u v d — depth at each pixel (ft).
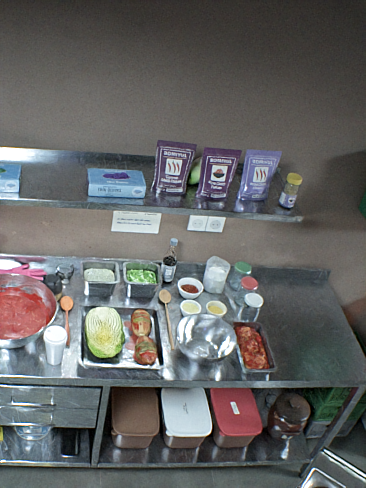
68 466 8.732
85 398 7.562
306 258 9.144
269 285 9.039
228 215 7.104
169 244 8.820
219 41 6.709
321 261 9.203
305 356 7.881
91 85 7.041
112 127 7.454
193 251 8.936
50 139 7.525
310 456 9.127
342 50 6.797
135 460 8.819
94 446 8.360
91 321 7.731
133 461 8.802
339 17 6.502
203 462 8.896
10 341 7.033
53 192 6.975
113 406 8.970
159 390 9.914
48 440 8.948
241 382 7.443
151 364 7.499
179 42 6.705
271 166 7.062
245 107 7.326
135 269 8.670
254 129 7.550
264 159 6.990
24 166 7.405
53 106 7.208
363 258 9.204
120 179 7.000
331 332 8.320
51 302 7.754
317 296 8.949
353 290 9.695
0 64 6.782
